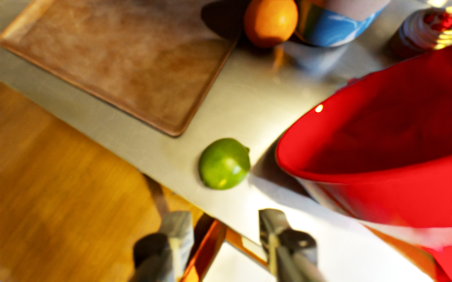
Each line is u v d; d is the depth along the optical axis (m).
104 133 0.286
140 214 1.062
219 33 0.317
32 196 1.129
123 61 0.315
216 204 0.248
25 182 1.156
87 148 1.188
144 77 0.304
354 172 0.238
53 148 1.204
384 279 0.215
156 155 0.272
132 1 0.350
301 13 0.260
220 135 0.273
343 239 0.228
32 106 1.298
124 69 0.311
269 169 0.256
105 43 0.328
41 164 1.180
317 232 0.232
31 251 1.047
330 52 0.298
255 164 0.259
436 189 0.092
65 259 1.024
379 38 0.299
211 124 0.279
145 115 0.277
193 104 0.282
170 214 0.086
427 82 0.197
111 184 1.118
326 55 0.297
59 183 1.140
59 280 0.999
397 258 0.220
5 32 0.332
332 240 0.229
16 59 0.336
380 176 0.097
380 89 0.229
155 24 0.332
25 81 0.322
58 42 0.335
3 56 0.339
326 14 0.237
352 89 0.244
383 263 0.219
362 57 0.292
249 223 0.240
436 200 0.095
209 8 0.333
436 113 0.198
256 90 0.289
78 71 0.316
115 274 0.989
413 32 0.256
